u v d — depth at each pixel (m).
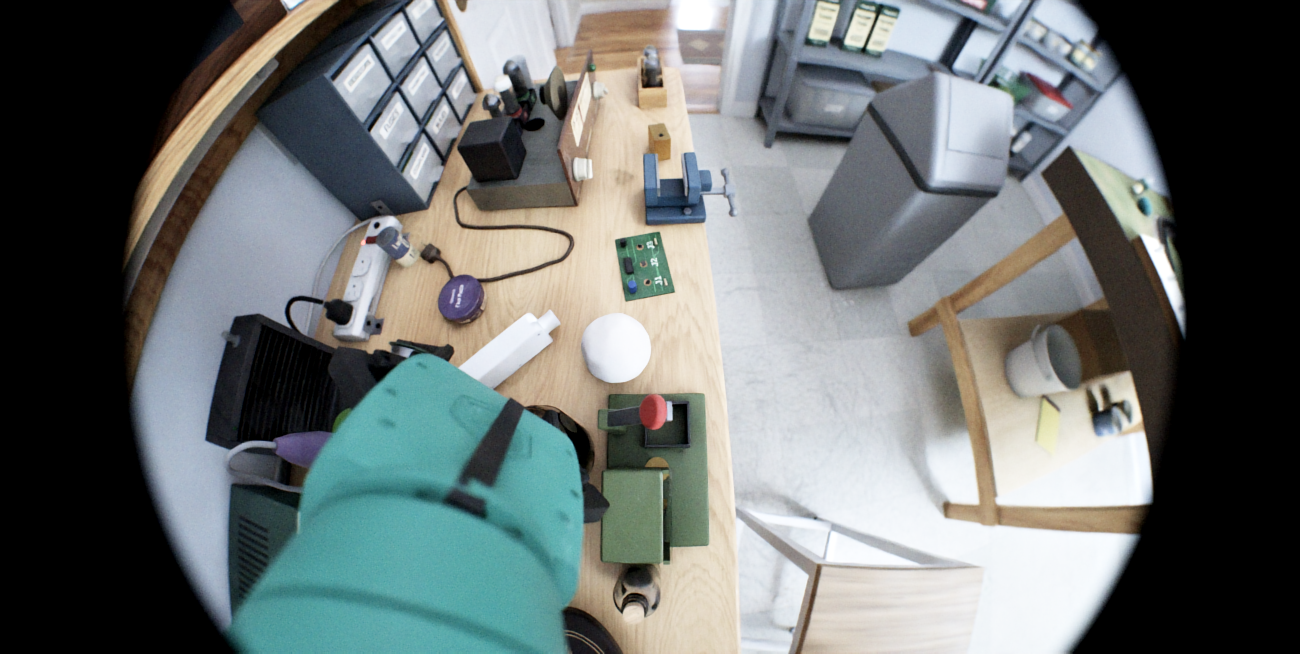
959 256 1.331
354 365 0.123
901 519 0.930
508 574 0.056
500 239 0.433
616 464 0.309
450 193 0.474
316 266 0.405
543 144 0.434
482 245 0.430
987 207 1.465
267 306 0.315
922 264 1.315
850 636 0.325
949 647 0.290
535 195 0.423
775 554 0.924
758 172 1.523
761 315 1.240
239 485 0.202
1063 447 0.706
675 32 2.152
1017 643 0.635
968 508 0.806
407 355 0.318
